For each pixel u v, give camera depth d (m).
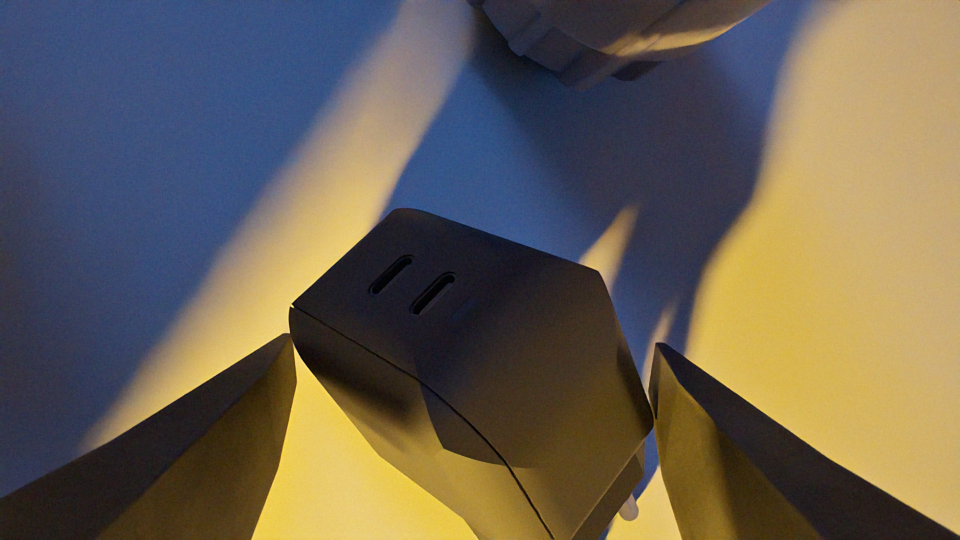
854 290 0.187
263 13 0.140
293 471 0.129
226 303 0.129
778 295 0.177
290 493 0.128
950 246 0.203
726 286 0.171
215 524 0.097
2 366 0.115
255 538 0.125
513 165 0.155
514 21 0.144
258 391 0.107
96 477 0.081
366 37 0.147
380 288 0.116
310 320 0.116
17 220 0.119
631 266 0.162
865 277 0.189
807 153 0.188
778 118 0.186
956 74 0.216
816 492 0.083
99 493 0.079
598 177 0.163
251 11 0.139
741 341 0.171
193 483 0.090
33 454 0.115
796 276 0.180
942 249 0.202
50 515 0.075
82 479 0.081
